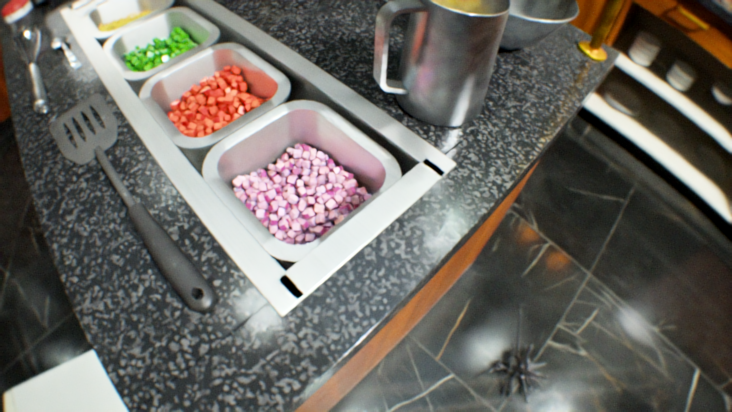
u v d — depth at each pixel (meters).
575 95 0.455
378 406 1.020
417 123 0.398
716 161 1.550
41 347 0.989
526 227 1.404
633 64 1.477
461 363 1.104
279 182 0.424
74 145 0.356
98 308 0.261
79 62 0.440
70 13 0.533
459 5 0.372
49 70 0.436
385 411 1.013
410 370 1.087
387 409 1.016
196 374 0.243
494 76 0.459
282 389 0.244
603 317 1.202
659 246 1.387
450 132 0.394
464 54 0.325
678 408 0.993
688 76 1.310
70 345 1.014
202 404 0.231
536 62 0.490
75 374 0.668
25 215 1.271
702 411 0.975
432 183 0.351
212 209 0.320
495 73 0.463
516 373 1.058
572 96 0.453
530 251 1.345
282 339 0.264
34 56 0.460
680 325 1.180
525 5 0.521
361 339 0.269
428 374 1.082
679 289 1.271
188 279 0.268
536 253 1.341
